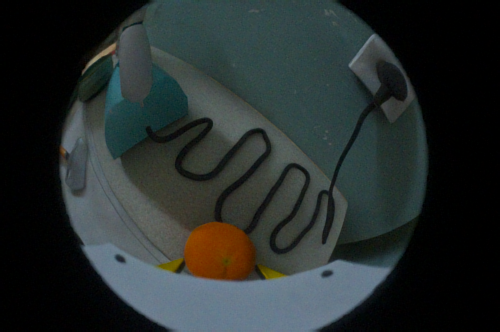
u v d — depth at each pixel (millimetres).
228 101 226
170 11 138
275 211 171
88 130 108
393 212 148
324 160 227
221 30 164
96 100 131
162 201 132
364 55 63
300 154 228
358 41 65
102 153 117
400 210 127
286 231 163
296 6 75
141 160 140
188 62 257
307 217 182
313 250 161
